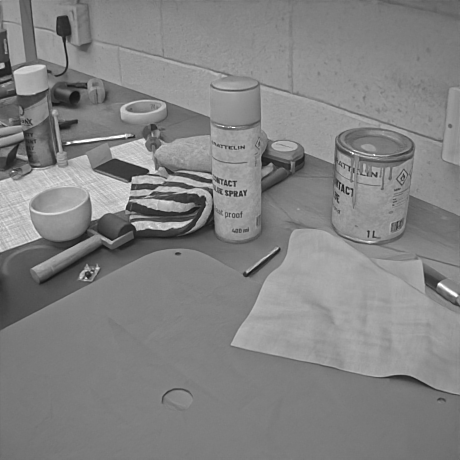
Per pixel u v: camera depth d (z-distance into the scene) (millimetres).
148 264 784
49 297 728
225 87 727
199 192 830
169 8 1252
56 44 1729
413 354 609
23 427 539
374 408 558
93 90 1356
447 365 606
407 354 613
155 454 516
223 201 802
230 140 752
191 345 646
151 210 852
